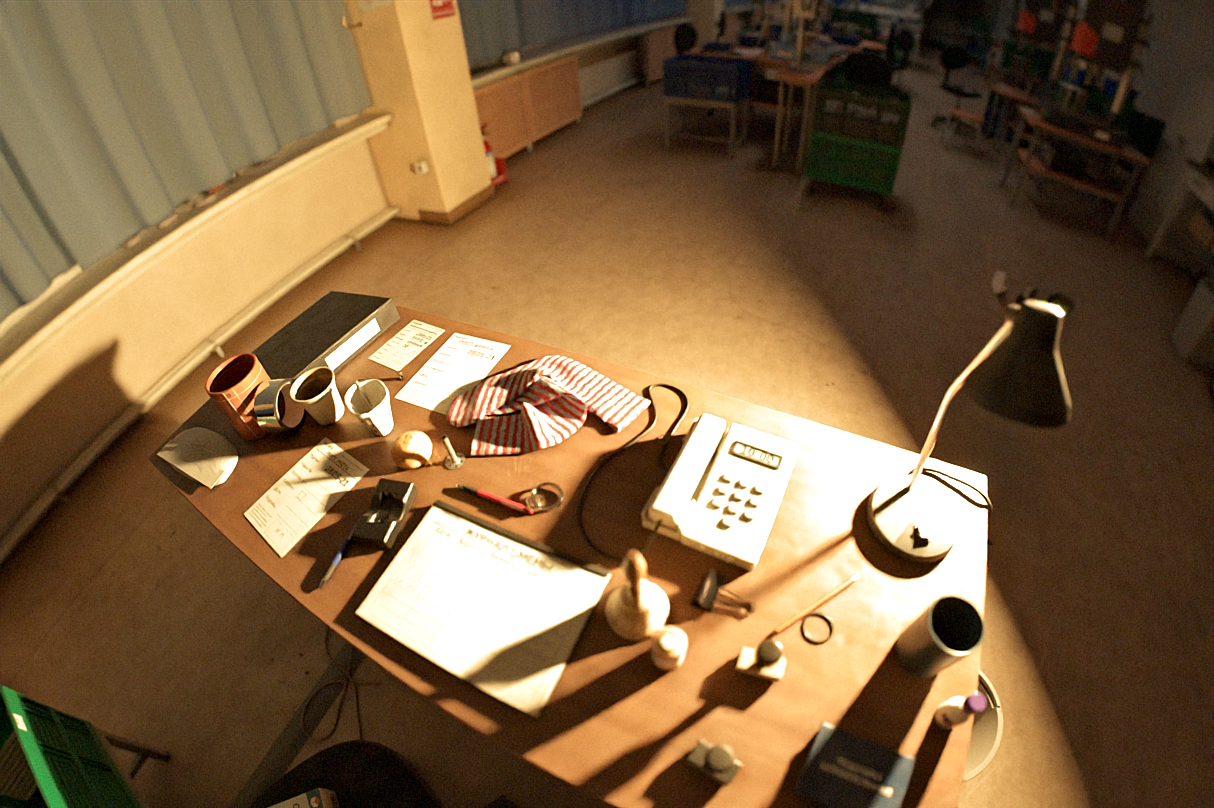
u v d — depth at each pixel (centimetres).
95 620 132.8
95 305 159.8
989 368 43.4
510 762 110.1
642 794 47.5
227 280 240.5
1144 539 128.3
